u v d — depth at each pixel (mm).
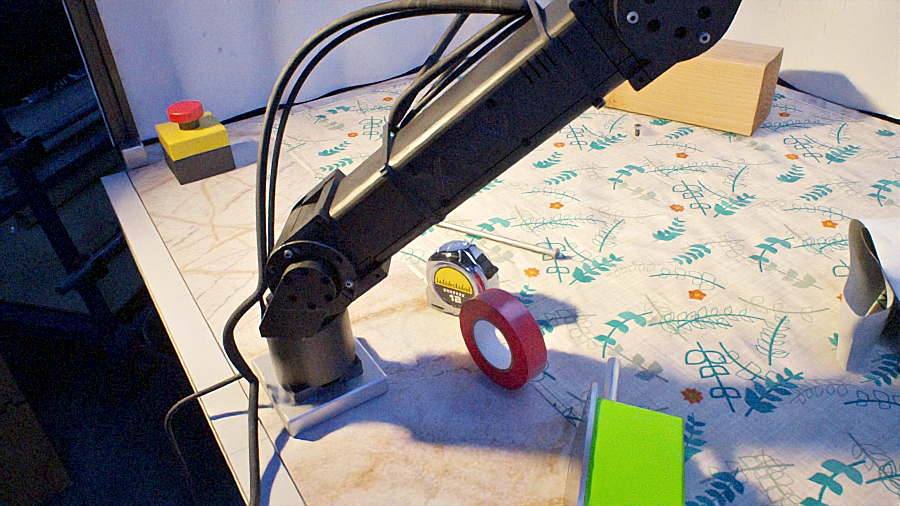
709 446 465
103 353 1937
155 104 915
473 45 412
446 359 549
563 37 349
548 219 711
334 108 982
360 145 878
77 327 1730
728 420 482
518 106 372
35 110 2265
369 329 584
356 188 413
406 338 572
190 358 570
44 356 1938
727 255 643
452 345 562
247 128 943
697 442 468
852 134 836
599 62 356
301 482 459
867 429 469
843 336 508
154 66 891
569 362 538
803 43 935
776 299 587
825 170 766
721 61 814
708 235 672
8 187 2321
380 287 632
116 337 1690
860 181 743
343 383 510
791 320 564
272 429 498
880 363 519
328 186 448
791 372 517
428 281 582
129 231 741
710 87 836
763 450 460
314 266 425
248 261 677
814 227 674
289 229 443
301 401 496
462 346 561
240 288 641
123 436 1680
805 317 567
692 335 556
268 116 458
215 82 939
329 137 902
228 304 622
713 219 695
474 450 474
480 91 371
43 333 1757
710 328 562
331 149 873
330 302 439
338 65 1028
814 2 901
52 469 1515
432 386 526
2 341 2002
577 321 577
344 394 500
